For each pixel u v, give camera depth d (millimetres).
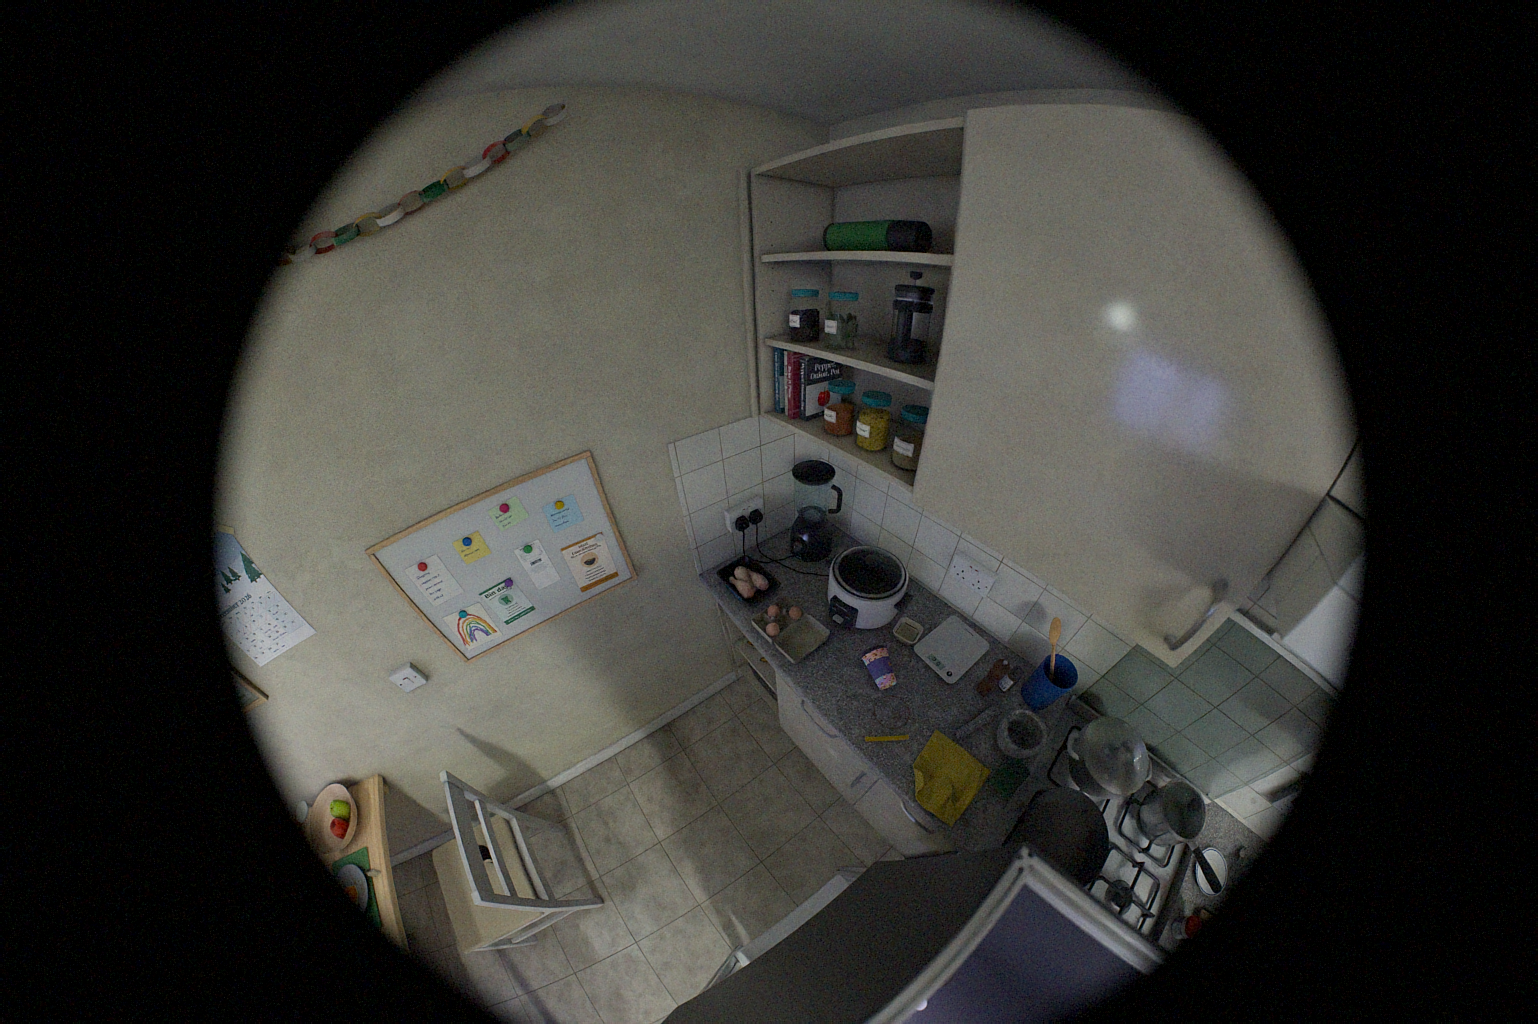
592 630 1125
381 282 362
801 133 691
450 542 684
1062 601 840
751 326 941
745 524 1271
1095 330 348
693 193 656
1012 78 336
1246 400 226
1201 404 275
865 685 975
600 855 1146
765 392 1071
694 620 1452
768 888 1099
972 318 478
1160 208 210
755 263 831
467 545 711
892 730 865
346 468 453
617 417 853
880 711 910
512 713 1033
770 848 1237
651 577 1191
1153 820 501
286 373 290
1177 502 339
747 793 1433
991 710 848
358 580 542
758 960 467
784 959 380
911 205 689
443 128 275
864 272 895
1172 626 383
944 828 653
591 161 489
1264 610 397
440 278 439
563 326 657
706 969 815
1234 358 221
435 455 591
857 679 991
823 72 432
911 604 1203
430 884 809
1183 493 328
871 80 449
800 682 988
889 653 1055
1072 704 861
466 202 392
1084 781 623
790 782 1476
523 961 687
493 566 790
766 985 298
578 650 1121
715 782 1469
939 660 1006
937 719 879
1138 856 495
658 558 1172
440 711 823
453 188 355
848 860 1187
